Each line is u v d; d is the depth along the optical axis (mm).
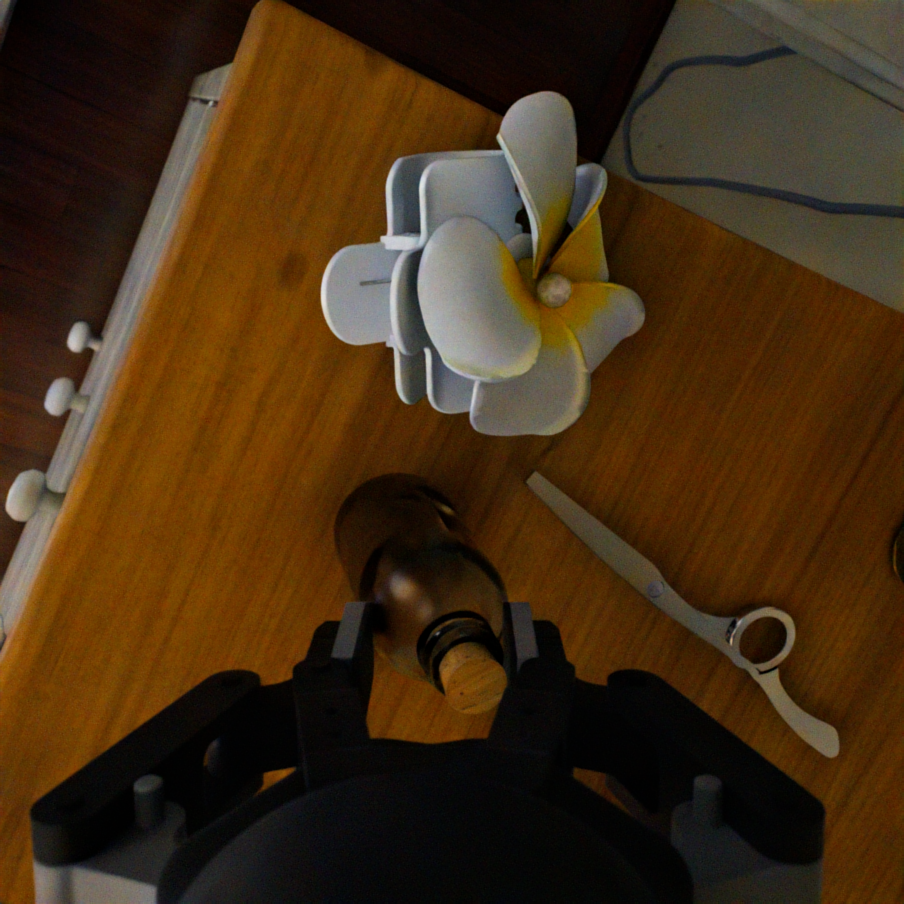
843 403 367
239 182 293
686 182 880
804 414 365
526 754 177
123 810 183
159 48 1098
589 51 1210
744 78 963
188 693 217
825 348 359
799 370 359
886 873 443
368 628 259
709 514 368
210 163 291
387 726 361
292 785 184
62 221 1125
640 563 360
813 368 360
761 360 354
